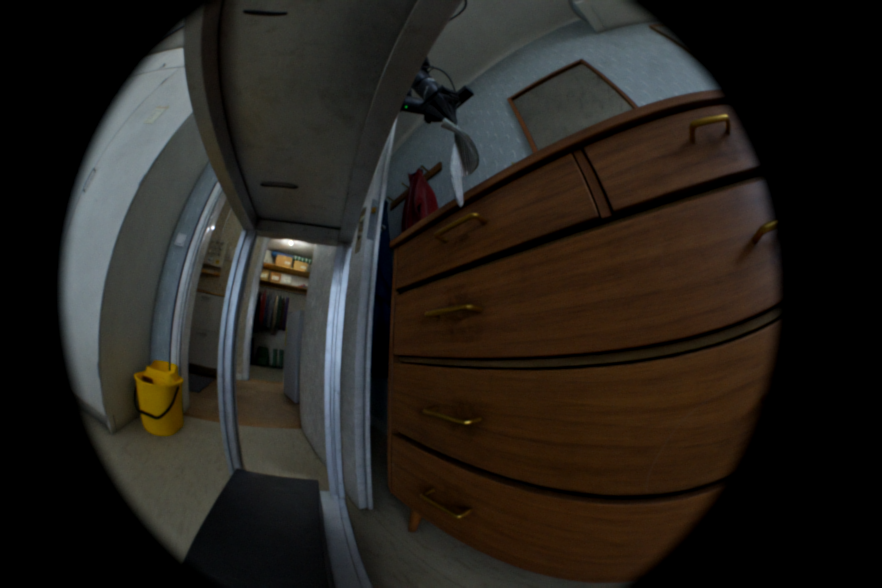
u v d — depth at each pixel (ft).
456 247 1.378
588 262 0.732
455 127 1.152
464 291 1.263
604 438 0.518
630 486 0.332
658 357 1.041
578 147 0.770
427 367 1.390
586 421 0.603
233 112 0.590
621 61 0.972
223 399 1.148
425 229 1.703
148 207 1.392
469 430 1.029
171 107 1.012
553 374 0.772
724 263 0.225
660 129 0.379
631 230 0.582
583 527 0.375
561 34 1.671
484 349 1.080
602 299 0.667
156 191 1.476
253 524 0.436
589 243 0.734
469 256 1.277
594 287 0.701
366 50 0.485
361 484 1.622
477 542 0.705
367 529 1.231
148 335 1.862
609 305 0.640
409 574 0.680
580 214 0.772
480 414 1.004
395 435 1.536
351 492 1.666
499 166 2.965
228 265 7.026
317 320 3.230
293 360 5.760
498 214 1.149
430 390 1.326
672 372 0.380
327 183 1.284
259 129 0.759
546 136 2.268
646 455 0.347
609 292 0.647
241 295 1.463
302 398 3.555
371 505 1.557
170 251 2.474
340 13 0.291
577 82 1.730
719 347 0.222
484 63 3.368
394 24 0.378
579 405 0.647
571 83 1.818
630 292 0.576
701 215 0.305
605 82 1.353
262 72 0.450
